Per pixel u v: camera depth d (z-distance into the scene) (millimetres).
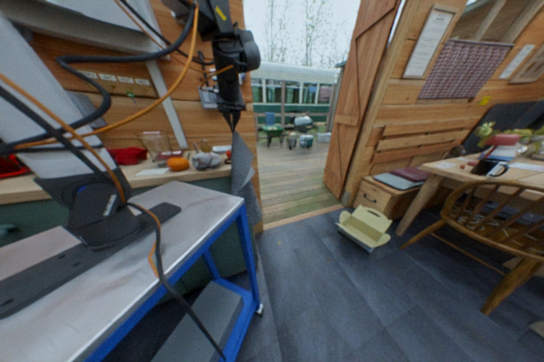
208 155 535
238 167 490
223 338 559
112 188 222
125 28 505
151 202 378
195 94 693
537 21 1304
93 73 562
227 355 569
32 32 512
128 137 686
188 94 684
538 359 782
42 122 156
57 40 527
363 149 1358
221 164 612
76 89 579
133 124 671
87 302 195
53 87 180
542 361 779
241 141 484
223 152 744
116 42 511
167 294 805
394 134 1314
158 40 536
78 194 202
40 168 184
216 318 585
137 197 398
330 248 1213
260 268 1054
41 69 174
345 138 1595
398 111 1241
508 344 806
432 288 979
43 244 273
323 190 2069
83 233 228
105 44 512
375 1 1170
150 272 223
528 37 1360
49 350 166
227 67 308
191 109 716
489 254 1229
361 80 1313
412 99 1232
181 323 576
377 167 1533
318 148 4222
